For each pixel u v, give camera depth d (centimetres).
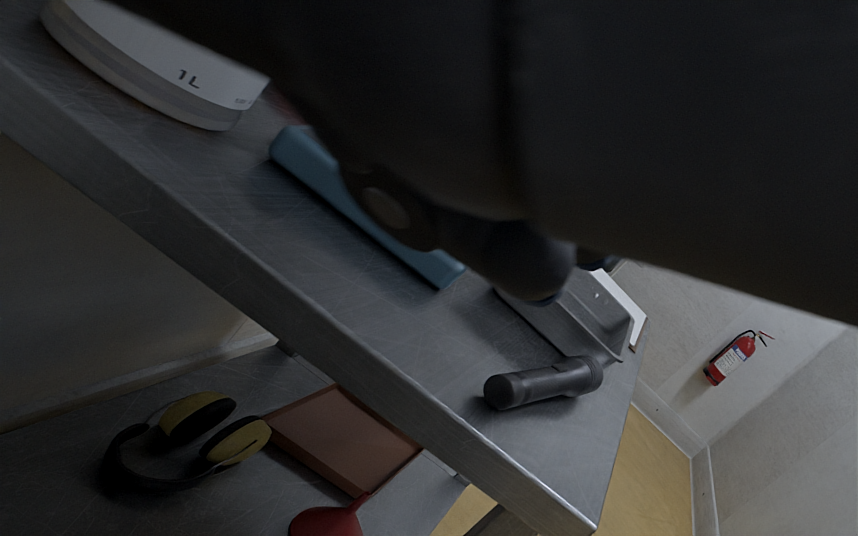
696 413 351.2
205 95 33.0
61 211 55.4
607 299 80.0
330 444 100.4
